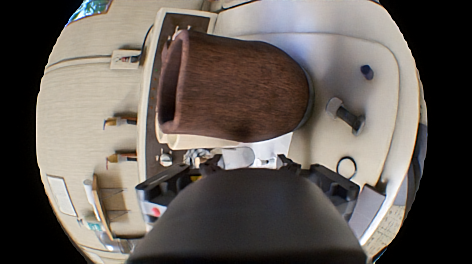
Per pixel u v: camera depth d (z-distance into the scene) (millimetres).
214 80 149
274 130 204
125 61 548
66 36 332
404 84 127
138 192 96
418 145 490
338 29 206
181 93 137
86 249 585
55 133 449
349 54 185
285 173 59
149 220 98
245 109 170
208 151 462
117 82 592
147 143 538
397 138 146
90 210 626
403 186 578
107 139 630
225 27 448
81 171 575
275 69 177
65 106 466
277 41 286
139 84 648
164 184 107
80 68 468
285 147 281
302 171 142
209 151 470
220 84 153
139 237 837
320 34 218
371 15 142
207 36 158
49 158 427
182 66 136
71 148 525
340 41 192
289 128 220
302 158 256
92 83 527
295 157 266
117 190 702
